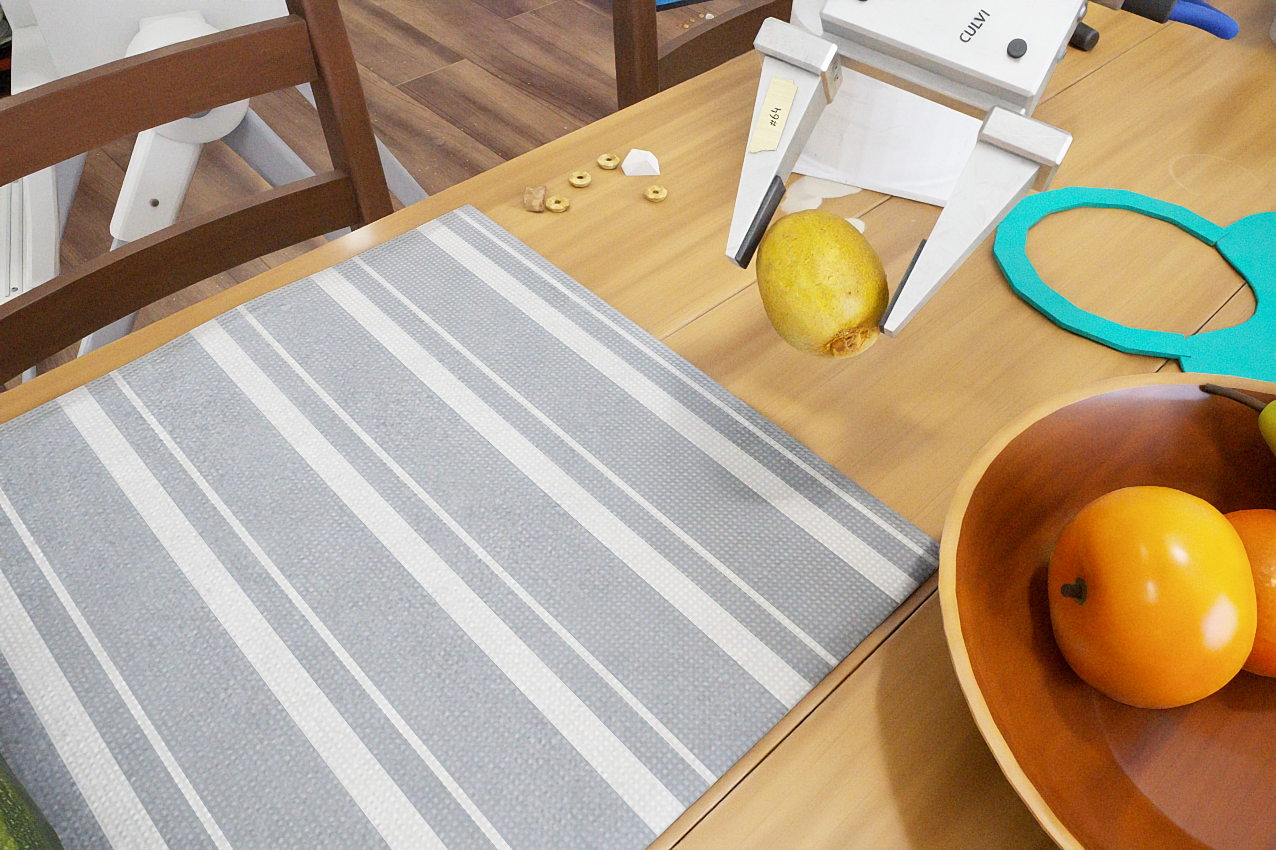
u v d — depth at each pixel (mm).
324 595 358
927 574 371
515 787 310
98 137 651
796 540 380
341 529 379
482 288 478
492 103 2071
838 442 420
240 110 923
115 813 302
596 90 2121
